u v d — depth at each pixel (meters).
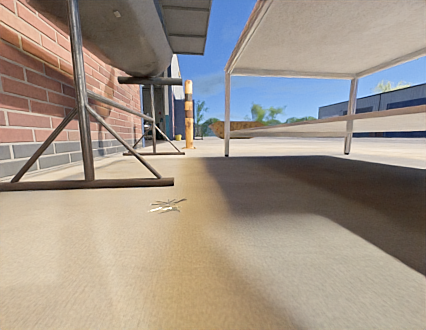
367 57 1.165
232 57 1.145
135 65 1.201
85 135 0.535
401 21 0.799
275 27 0.840
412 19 0.786
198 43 6.156
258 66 1.309
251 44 0.995
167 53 1.304
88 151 0.545
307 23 0.811
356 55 1.136
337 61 1.226
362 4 0.695
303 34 0.899
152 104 1.483
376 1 0.680
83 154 0.541
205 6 4.405
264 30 0.864
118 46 0.952
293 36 0.917
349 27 0.842
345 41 0.967
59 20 0.723
